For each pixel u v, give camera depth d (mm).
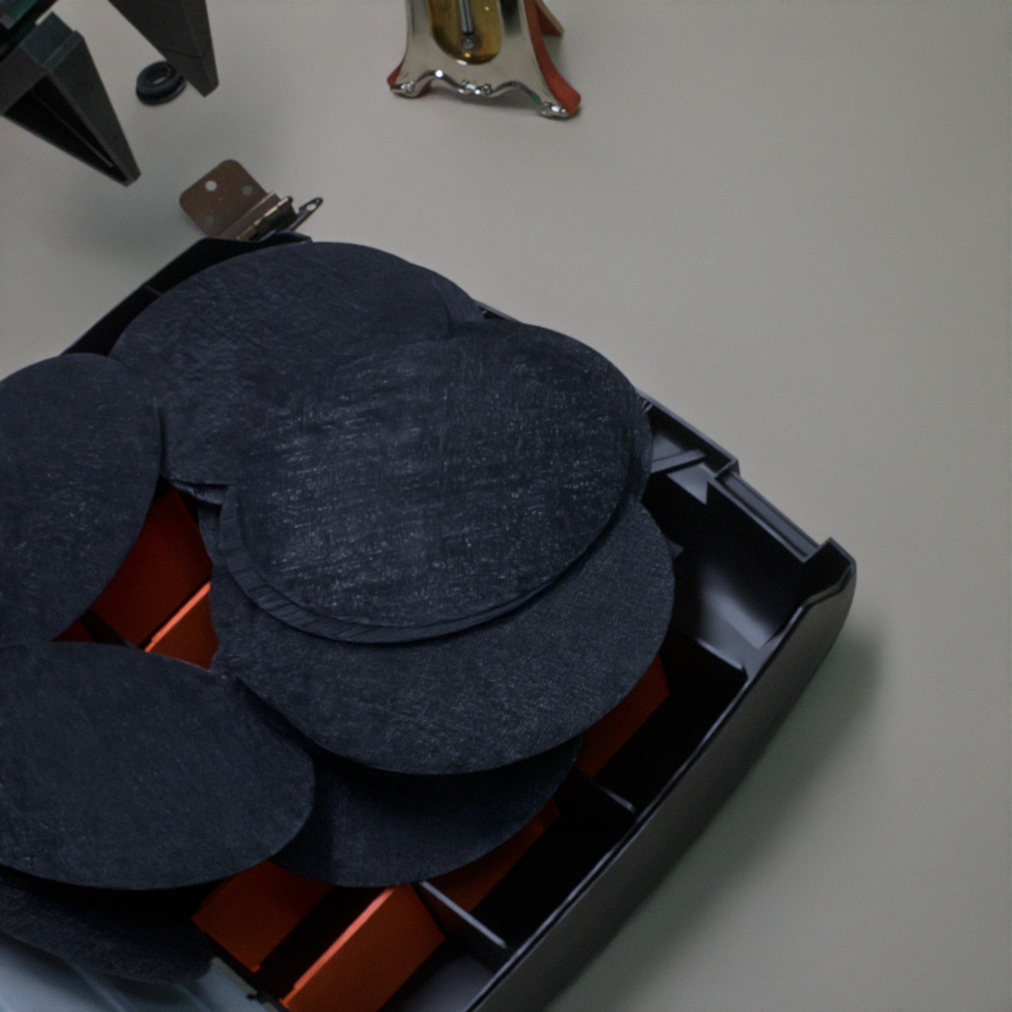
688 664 705
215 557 734
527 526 691
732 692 694
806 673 719
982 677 733
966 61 924
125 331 819
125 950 591
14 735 648
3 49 838
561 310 880
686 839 694
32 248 976
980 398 808
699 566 772
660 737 732
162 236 961
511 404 738
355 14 1032
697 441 778
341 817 670
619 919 682
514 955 630
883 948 678
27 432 795
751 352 846
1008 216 862
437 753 632
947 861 692
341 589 685
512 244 910
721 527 765
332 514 712
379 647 669
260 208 947
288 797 653
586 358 770
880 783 716
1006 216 862
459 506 705
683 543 781
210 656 770
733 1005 677
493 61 941
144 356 803
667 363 851
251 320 807
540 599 672
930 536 774
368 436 738
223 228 952
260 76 1017
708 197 903
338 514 711
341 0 1042
